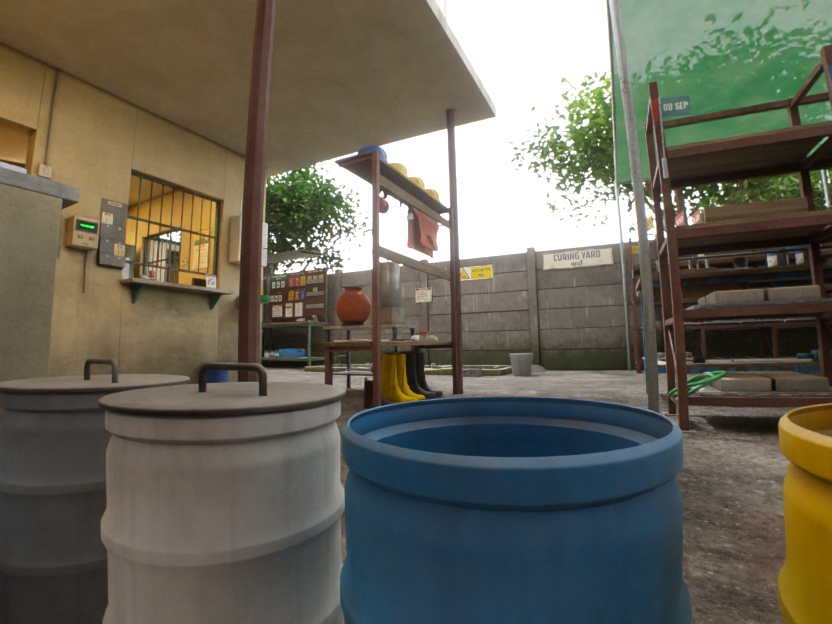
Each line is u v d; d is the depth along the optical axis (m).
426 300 6.948
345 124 3.986
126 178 3.378
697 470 1.234
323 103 3.606
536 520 0.217
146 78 3.101
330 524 0.442
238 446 0.383
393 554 0.242
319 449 0.443
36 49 2.672
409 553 0.235
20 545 0.498
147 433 0.365
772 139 1.690
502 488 0.215
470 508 0.226
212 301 4.082
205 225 5.122
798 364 2.263
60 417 0.525
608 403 0.401
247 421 0.383
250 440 0.387
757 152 1.873
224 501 0.367
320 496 0.438
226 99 3.466
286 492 0.401
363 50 2.927
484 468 0.219
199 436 0.366
